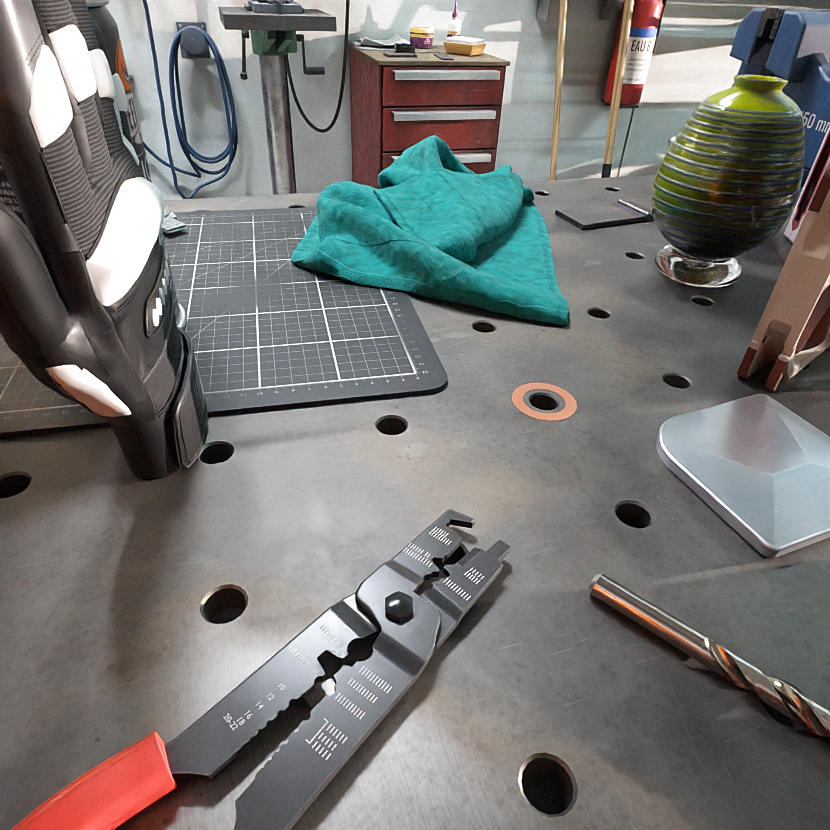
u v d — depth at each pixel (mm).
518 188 644
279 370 387
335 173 2556
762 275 551
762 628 249
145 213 245
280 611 247
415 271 482
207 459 334
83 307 219
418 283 480
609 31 2542
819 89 682
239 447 329
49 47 199
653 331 455
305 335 424
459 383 388
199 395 325
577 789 197
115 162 247
